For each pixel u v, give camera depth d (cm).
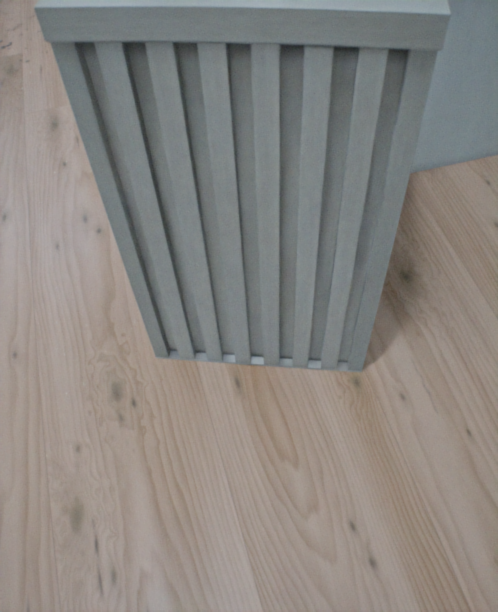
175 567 55.8
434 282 75.6
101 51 36.4
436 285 75.3
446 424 63.9
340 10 32.5
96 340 71.7
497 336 70.4
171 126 41.0
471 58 73.1
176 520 58.6
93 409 66.2
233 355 69.3
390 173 42.6
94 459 62.6
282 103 39.7
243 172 45.3
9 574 55.6
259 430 64.2
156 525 58.3
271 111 39.1
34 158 92.6
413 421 64.3
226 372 68.6
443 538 56.7
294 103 39.6
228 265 53.6
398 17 32.5
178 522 58.5
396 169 42.2
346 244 49.6
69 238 81.9
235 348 66.0
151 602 54.0
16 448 63.5
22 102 102.1
